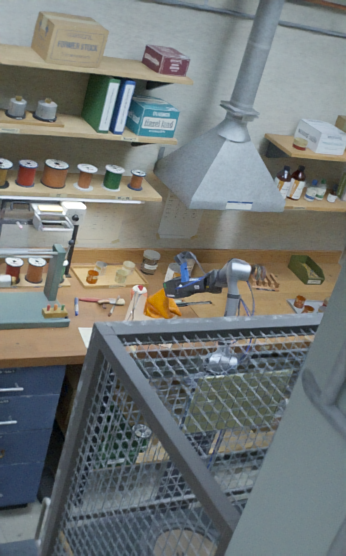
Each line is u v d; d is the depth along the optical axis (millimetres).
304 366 988
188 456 1299
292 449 1006
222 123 3492
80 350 3116
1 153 3320
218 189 3421
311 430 975
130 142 3565
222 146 3440
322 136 3719
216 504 1214
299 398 996
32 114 3170
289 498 1010
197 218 3942
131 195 3425
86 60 3019
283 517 1020
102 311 3411
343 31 3757
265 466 1054
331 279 4288
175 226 3908
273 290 3984
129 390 1454
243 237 4140
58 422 3765
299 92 3828
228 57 3560
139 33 3315
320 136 3718
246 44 3357
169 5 3307
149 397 1414
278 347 3570
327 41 3746
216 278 3228
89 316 3350
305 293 4058
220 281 3213
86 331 3240
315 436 969
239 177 3476
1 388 3015
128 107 3207
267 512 1049
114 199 3388
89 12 3172
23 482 3320
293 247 4333
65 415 3750
